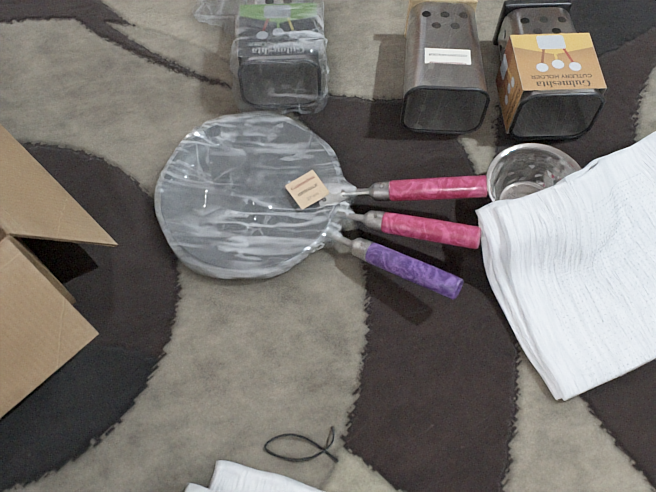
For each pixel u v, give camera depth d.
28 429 0.839
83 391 0.861
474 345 0.886
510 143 1.034
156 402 0.854
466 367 0.873
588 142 1.034
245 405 0.852
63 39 1.136
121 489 0.806
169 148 1.033
